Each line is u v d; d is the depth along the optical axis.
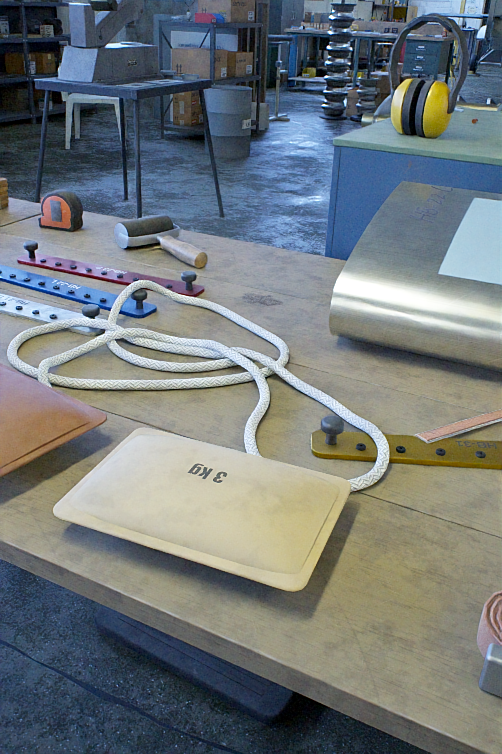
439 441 0.738
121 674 1.428
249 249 1.307
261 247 1.320
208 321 1.007
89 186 5.051
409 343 0.888
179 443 0.647
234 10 6.570
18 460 0.645
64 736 1.304
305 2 13.502
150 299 1.072
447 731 0.449
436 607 0.542
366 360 0.915
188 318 1.014
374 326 0.893
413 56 10.035
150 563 0.573
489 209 1.005
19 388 0.722
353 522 0.628
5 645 1.479
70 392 0.813
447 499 0.662
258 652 0.499
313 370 0.885
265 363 0.858
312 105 9.553
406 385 0.858
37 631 1.516
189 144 6.655
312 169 5.856
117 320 0.999
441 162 1.156
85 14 3.596
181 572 0.565
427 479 0.689
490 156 1.123
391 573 0.573
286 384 0.850
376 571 0.574
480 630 0.506
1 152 6.000
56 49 8.091
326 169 5.877
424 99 1.218
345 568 0.576
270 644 0.505
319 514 0.582
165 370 0.865
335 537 0.609
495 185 1.132
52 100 8.081
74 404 0.726
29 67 7.130
